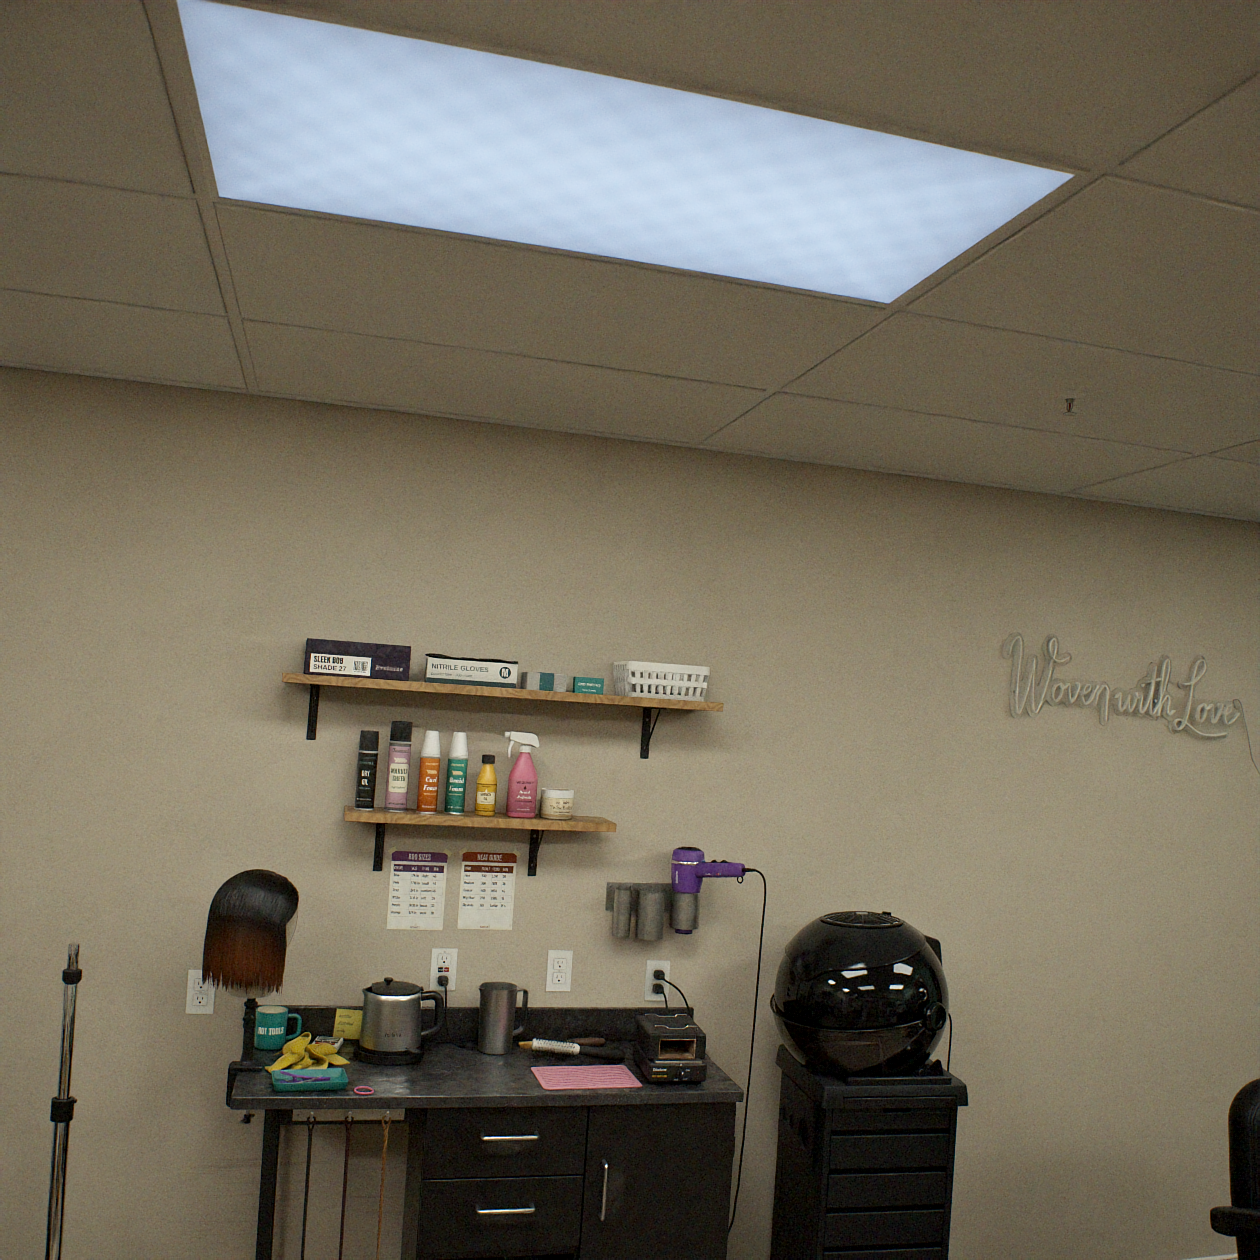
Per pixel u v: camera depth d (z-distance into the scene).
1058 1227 3.532
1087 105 1.374
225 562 3.024
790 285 2.041
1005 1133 3.502
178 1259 2.893
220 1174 2.932
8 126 1.594
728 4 1.229
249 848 2.999
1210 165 1.492
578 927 3.206
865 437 3.088
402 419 3.163
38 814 2.874
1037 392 2.569
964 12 1.211
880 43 1.281
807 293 2.088
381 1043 2.854
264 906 2.687
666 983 3.254
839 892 3.407
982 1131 3.483
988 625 3.582
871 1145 2.935
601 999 3.210
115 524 2.960
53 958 2.863
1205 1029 3.707
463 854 3.136
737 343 2.379
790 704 3.401
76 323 2.504
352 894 3.058
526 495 3.238
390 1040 2.857
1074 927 3.601
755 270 1.983
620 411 2.989
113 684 2.937
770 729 3.381
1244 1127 2.717
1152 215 1.653
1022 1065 3.529
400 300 2.246
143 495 2.981
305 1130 2.992
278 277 2.155
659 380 2.685
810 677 3.422
